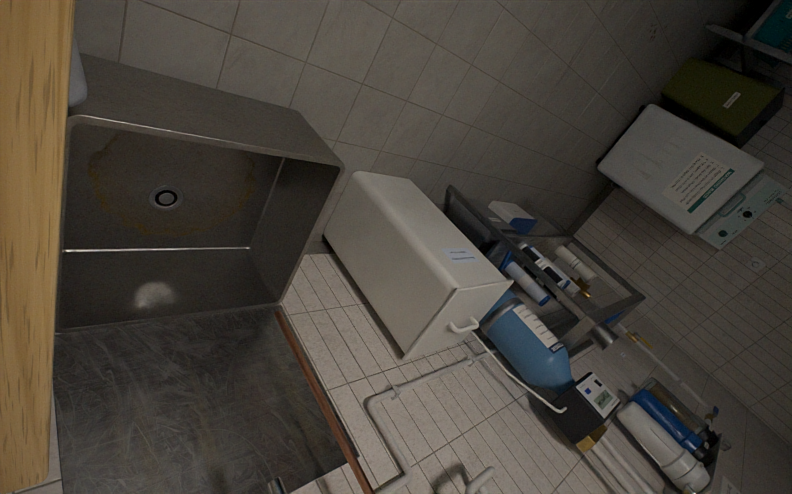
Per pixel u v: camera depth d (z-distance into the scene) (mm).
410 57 1184
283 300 1202
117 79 700
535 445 1245
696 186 2177
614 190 3000
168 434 757
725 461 1777
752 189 2320
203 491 713
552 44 1514
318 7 933
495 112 1610
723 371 2543
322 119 1162
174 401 811
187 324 967
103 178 878
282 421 893
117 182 902
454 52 1267
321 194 994
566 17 1452
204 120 742
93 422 712
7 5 68
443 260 1162
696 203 2179
